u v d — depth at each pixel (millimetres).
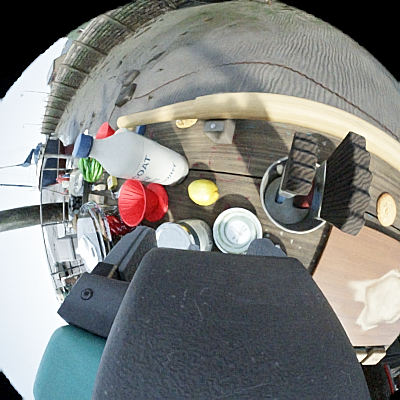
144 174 214
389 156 69
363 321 159
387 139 55
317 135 177
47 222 1610
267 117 162
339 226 53
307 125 141
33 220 1284
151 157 199
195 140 286
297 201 182
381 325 123
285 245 248
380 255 141
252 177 267
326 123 114
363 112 690
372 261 152
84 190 522
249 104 148
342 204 52
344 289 188
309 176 52
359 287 169
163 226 237
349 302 182
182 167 279
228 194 279
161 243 249
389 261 127
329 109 96
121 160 163
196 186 253
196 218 320
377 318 135
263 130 222
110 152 148
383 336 110
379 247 141
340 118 93
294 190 60
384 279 134
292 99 117
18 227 1001
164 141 322
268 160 233
